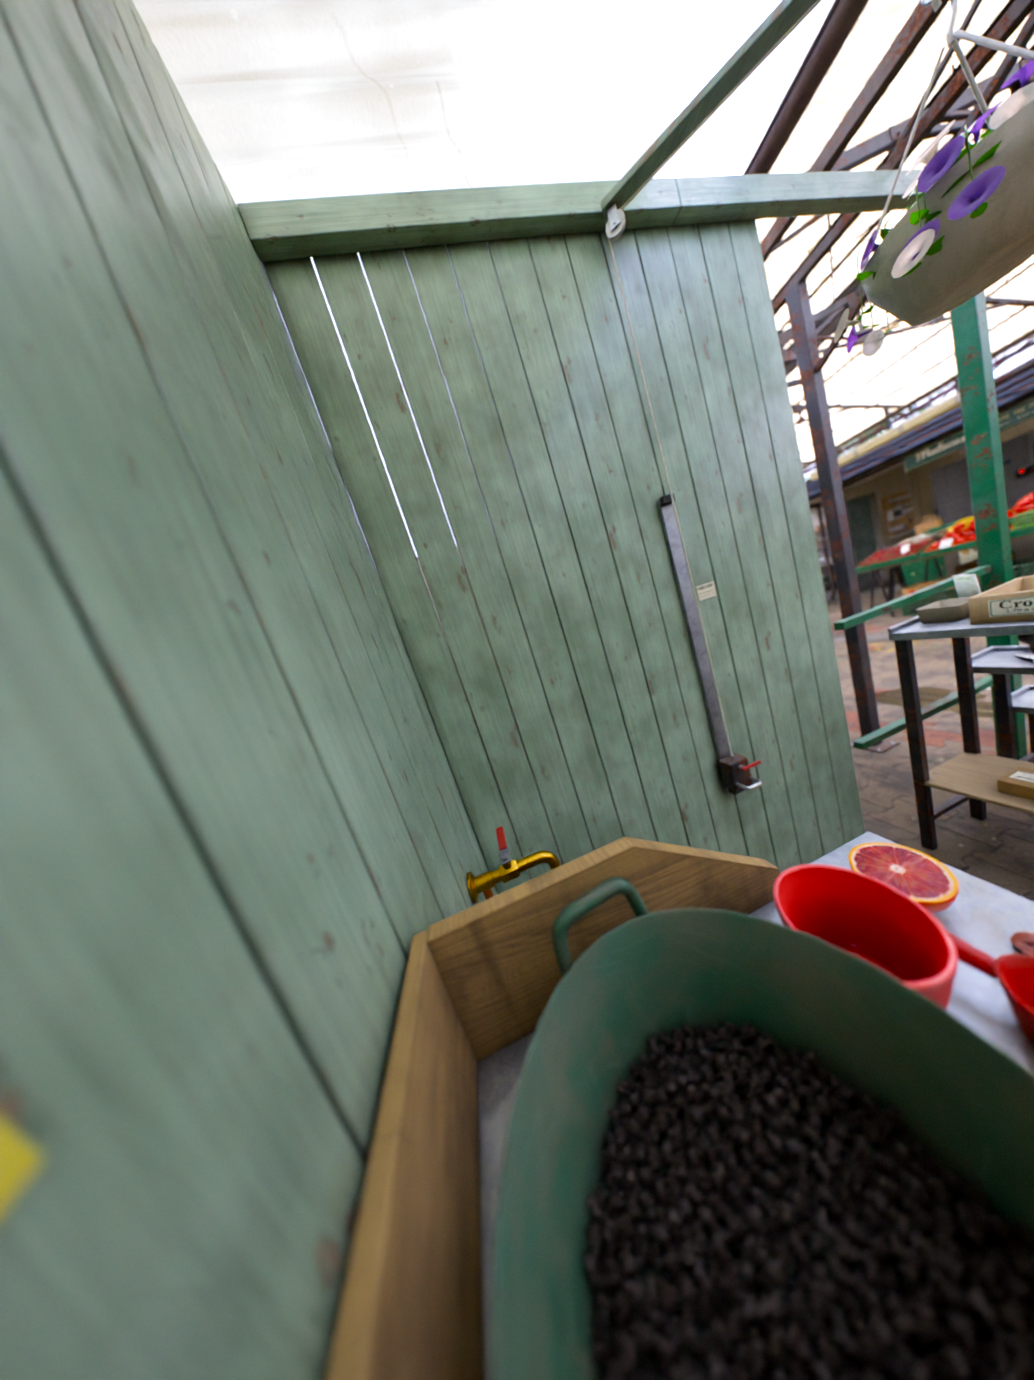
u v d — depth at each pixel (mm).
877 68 990
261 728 200
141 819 119
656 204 799
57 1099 79
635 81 660
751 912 352
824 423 1456
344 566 512
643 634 931
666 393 887
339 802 262
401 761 457
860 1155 178
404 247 727
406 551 785
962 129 895
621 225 756
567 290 811
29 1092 75
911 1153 180
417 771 522
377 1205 144
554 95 645
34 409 131
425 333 755
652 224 833
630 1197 189
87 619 126
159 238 281
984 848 1031
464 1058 274
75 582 125
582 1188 194
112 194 234
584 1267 173
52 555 122
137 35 400
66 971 88
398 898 303
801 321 1402
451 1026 271
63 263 169
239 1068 122
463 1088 253
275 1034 140
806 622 1049
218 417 278
